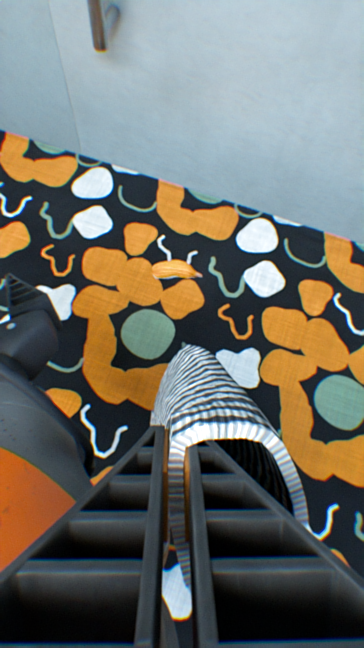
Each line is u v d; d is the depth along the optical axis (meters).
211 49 0.597
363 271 0.682
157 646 0.070
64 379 0.593
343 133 0.638
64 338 0.616
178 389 0.159
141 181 0.731
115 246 0.679
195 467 0.102
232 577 0.071
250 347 0.623
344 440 0.578
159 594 0.079
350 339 0.635
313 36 0.533
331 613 0.073
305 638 0.075
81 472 0.202
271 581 0.072
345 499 0.549
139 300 0.644
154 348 0.616
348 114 0.608
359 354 0.627
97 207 0.706
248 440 0.158
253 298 0.654
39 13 0.762
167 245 0.684
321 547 0.076
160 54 0.631
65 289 0.646
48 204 0.704
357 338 0.636
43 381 0.591
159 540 0.081
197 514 0.085
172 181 0.874
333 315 0.649
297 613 0.073
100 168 0.738
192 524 0.084
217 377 0.155
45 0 0.736
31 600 0.072
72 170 0.733
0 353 0.277
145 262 0.670
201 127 0.725
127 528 0.084
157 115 0.736
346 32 0.515
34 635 0.074
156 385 0.596
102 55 0.668
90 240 0.681
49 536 0.079
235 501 0.098
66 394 0.585
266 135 0.692
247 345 0.624
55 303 0.636
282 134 0.679
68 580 0.071
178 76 0.654
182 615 0.492
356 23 0.503
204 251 0.683
